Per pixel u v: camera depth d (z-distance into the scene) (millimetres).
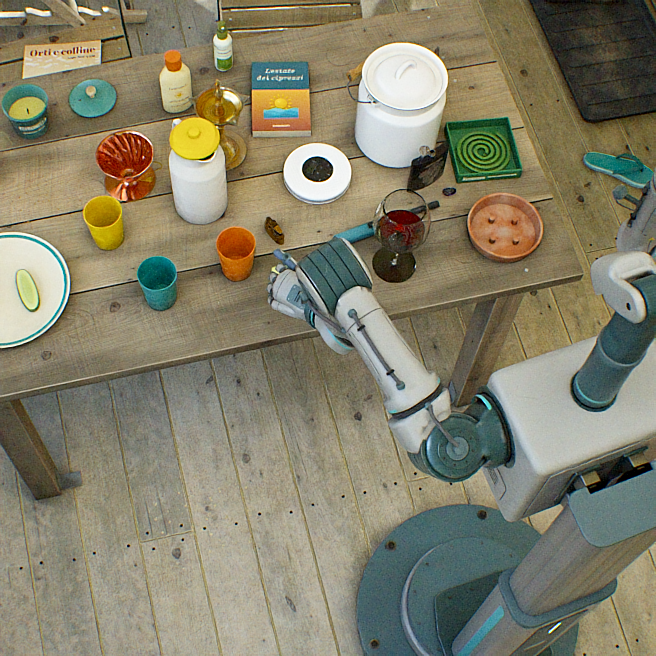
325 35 2511
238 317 2181
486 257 2259
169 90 2324
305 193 2285
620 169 3274
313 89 2440
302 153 2328
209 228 2270
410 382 1545
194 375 2940
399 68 2171
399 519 2786
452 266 2252
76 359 2128
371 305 1557
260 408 2906
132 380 2927
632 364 1408
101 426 2865
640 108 3393
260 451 2853
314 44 2498
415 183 2302
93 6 3502
